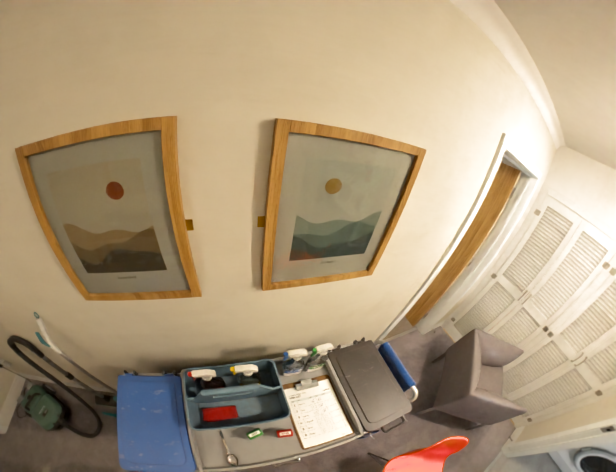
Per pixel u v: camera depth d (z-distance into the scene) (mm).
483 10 189
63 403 561
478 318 1707
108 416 739
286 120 342
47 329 414
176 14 156
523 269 1290
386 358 948
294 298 726
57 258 305
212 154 357
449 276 1714
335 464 869
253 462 435
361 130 417
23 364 449
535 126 586
